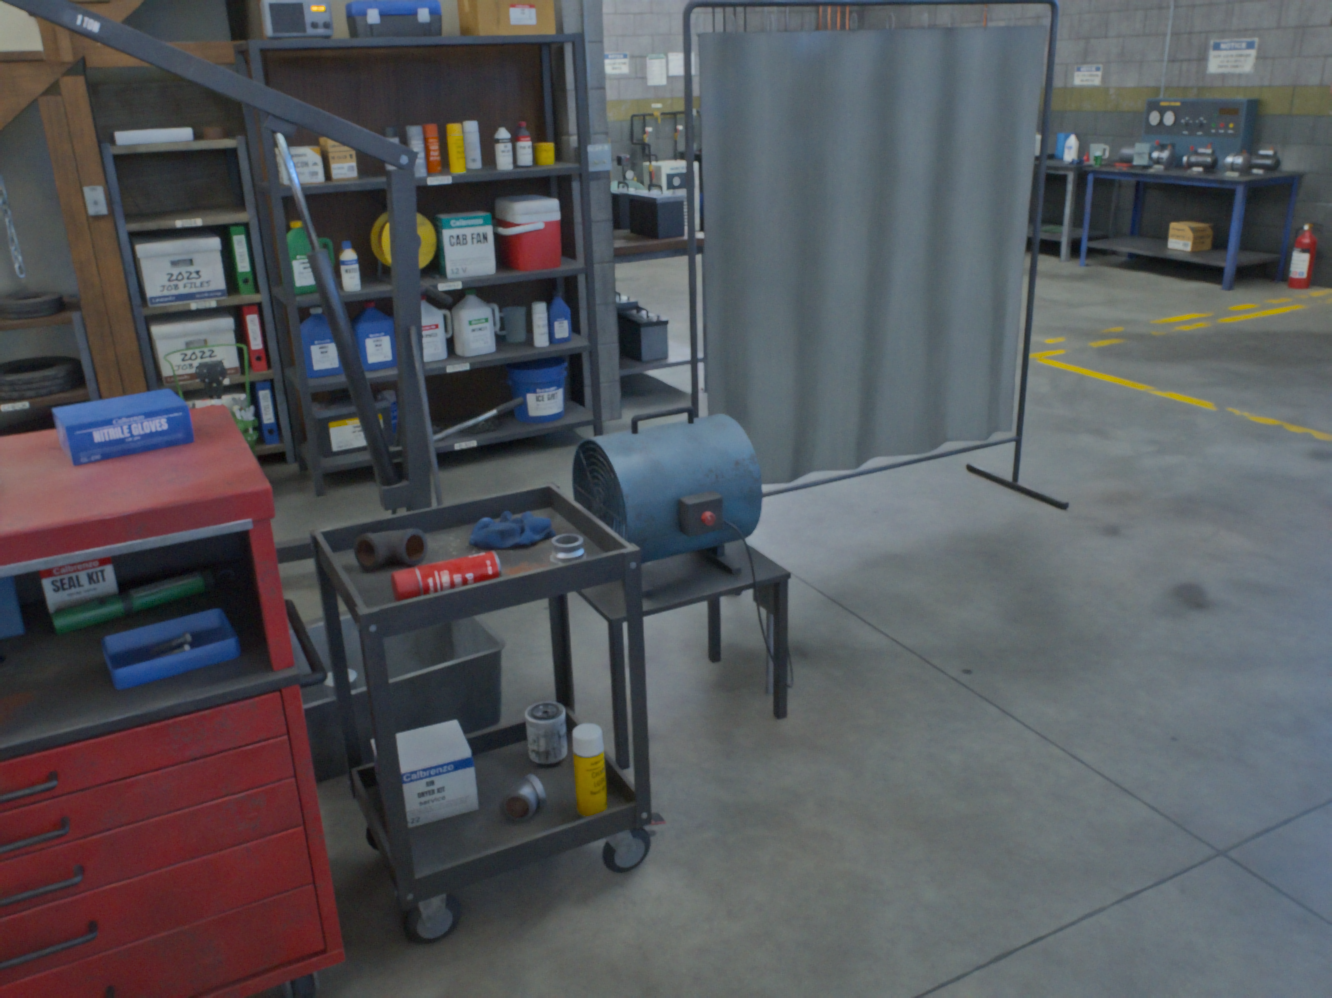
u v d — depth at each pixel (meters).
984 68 3.917
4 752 1.683
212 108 5.063
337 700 2.455
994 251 4.173
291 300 4.527
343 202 4.961
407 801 2.399
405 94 4.943
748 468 2.807
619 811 2.371
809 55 3.593
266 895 1.964
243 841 1.912
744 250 3.740
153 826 1.831
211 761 1.843
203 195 5.154
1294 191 8.271
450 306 5.326
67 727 1.720
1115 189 9.662
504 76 5.116
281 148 3.193
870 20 12.175
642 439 2.771
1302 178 8.243
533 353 5.081
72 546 1.643
